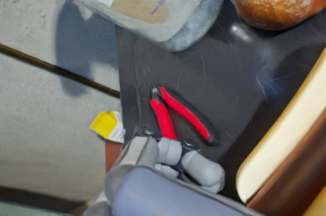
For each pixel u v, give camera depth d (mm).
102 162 1111
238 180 155
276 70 211
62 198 1421
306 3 186
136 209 78
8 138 844
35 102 714
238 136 217
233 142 219
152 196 78
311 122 150
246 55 236
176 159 124
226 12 269
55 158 1012
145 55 351
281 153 152
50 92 689
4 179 1099
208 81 258
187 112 249
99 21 531
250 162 154
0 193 1219
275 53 216
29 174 1097
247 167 154
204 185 117
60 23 522
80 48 581
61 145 934
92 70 643
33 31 529
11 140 857
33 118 774
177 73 295
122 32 416
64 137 891
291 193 137
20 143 881
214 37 271
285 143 151
